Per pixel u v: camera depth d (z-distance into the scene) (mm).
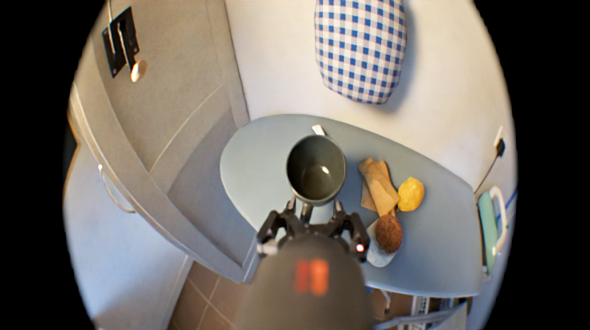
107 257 291
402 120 363
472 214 207
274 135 469
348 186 348
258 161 419
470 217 207
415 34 192
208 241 554
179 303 885
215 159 531
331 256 65
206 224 540
